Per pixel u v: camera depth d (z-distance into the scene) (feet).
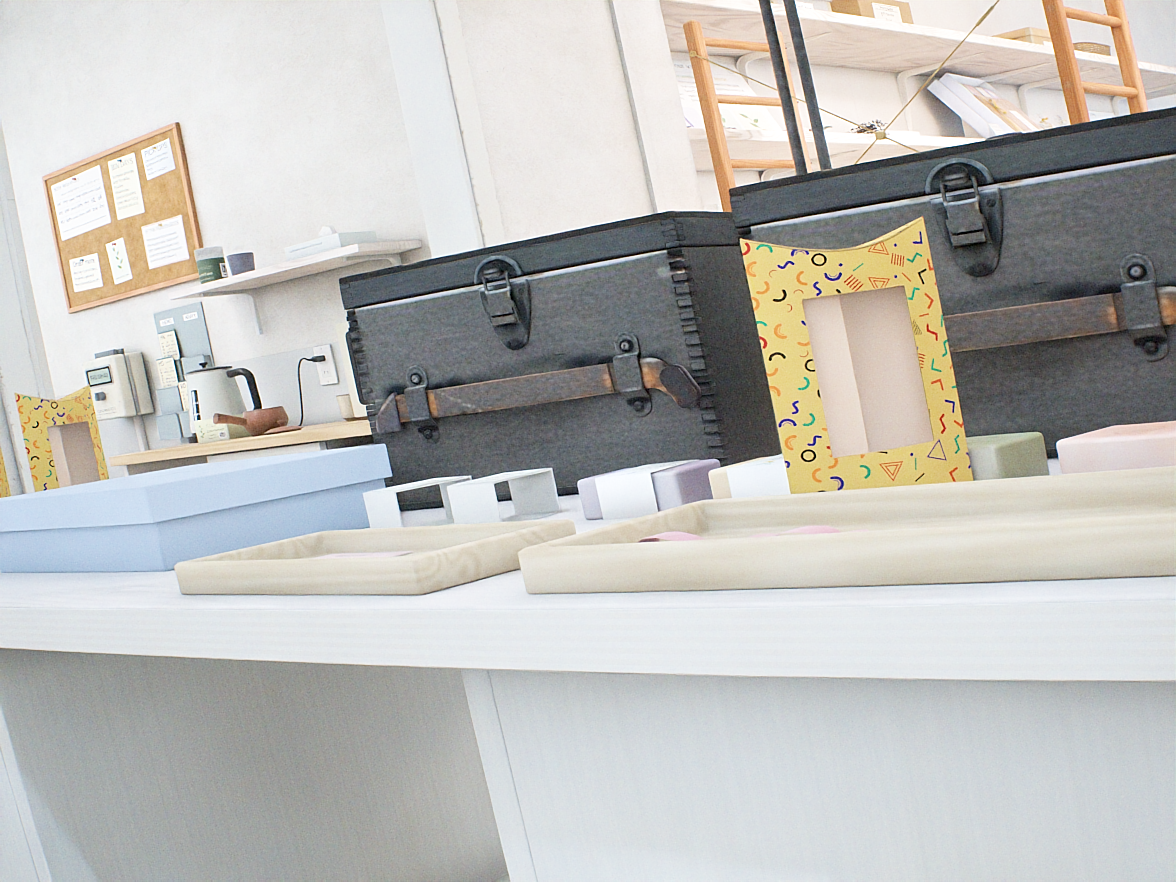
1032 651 1.531
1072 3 21.236
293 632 2.302
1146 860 1.598
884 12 15.524
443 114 9.556
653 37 11.052
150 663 3.509
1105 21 10.222
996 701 1.684
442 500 3.746
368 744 3.948
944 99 17.346
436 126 9.612
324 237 12.354
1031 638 1.529
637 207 10.762
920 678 1.628
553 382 3.479
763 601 1.750
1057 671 1.517
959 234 2.796
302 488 3.362
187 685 3.575
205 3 13.662
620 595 1.950
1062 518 1.938
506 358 3.596
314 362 13.354
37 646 2.837
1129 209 2.651
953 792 1.740
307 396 13.672
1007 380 2.815
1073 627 1.497
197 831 3.540
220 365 14.418
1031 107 19.739
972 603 1.572
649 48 11.003
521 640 1.992
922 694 1.744
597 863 2.131
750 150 13.288
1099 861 1.634
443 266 3.639
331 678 3.888
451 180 9.613
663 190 10.932
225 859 3.585
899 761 1.780
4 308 7.159
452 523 3.266
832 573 1.763
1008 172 2.748
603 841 2.115
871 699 1.790
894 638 1.633
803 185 2.952
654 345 3.409
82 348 15.951
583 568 1.998
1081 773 1.632
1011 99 19.332
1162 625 1.437
